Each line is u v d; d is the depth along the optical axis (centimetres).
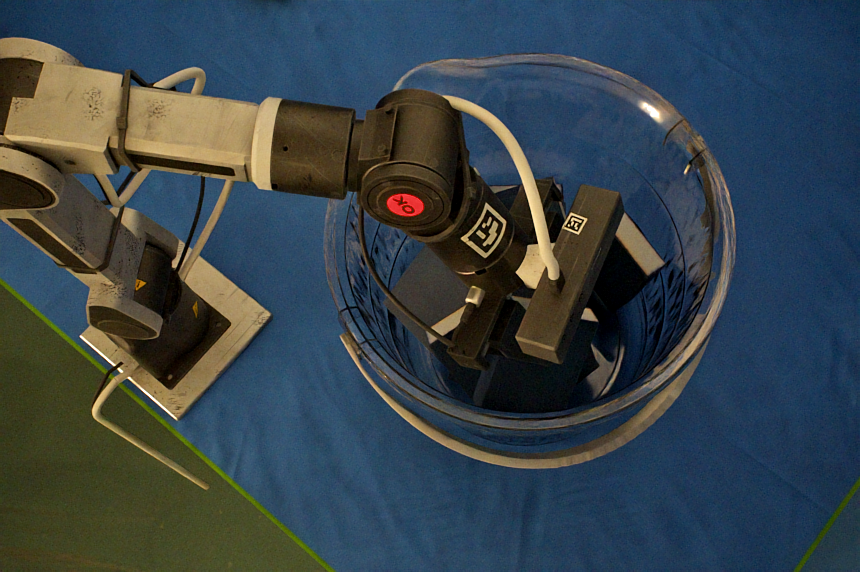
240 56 118.9
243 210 112.1
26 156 65.2
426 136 64.7
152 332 94.2
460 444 83.9
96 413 104.5
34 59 67.1
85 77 65.9
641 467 99.3
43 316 109.6
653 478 98.8
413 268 91.0
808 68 112.6
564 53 115.7
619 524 97.6
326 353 105.7
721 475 98.4
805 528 96.2
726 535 96.5
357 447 102.1
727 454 99.1
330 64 117.6
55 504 185.3
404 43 117.8
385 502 100.0
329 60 117.8
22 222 77.9
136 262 91.3
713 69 113.5
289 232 110.8
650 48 115.1
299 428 103.2
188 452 186.6
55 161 66.8
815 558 92.1
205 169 66.5
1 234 113.3
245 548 179.9
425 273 90.4
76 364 194.1
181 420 104.5
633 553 96.6
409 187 63.9
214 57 119.1
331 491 100.8
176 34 120.6
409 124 65.0
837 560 82.5
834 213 106.7
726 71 113.3
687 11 116.3
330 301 107.7
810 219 106.6
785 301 103.8
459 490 99.8
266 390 104.9
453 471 100.5
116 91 65.8
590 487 99.0
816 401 100.2
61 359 194.7
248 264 109.8
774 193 107.9
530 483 99.5
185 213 112.5
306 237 110.4
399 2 119.8
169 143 64.9
